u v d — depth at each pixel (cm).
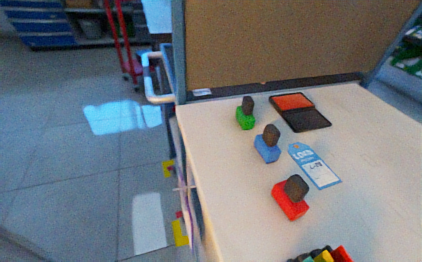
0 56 262.3
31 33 259.7
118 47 211.2
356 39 63.0
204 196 36.9
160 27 102.4
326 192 38.8
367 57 69.6
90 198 131.7
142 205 130.4
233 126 51.1
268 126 40.6
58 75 238.5
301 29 55.2
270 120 53.6
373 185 40.6
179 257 110.4
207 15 46.0
